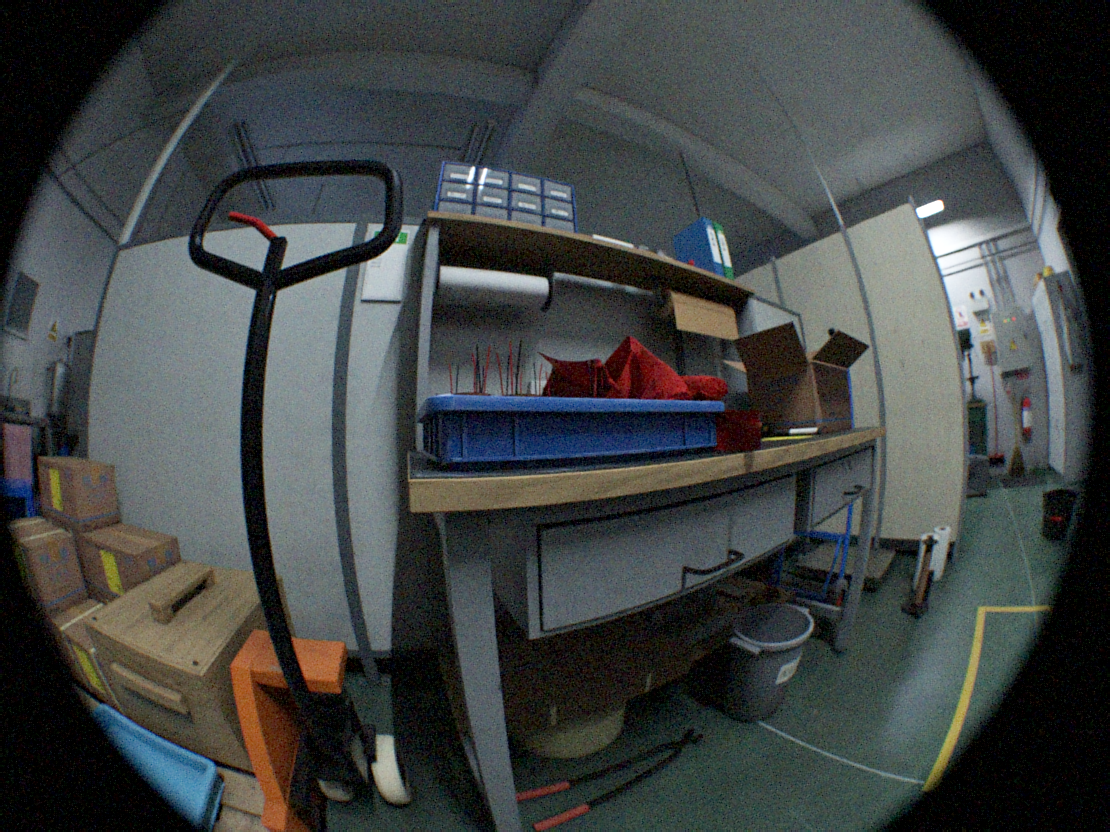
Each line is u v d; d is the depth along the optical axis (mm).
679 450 403
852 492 559
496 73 1929
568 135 2933
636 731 603
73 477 241
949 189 1413
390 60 1611
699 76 1933
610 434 361
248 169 315
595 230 4868
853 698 412
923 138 1281
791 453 444
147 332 592
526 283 910
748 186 3059
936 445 945
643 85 2171
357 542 833
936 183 1574
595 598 329
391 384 922
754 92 1931
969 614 336
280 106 1780
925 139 1271
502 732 272
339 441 847
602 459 361
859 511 1376
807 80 1524
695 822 245
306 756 233
